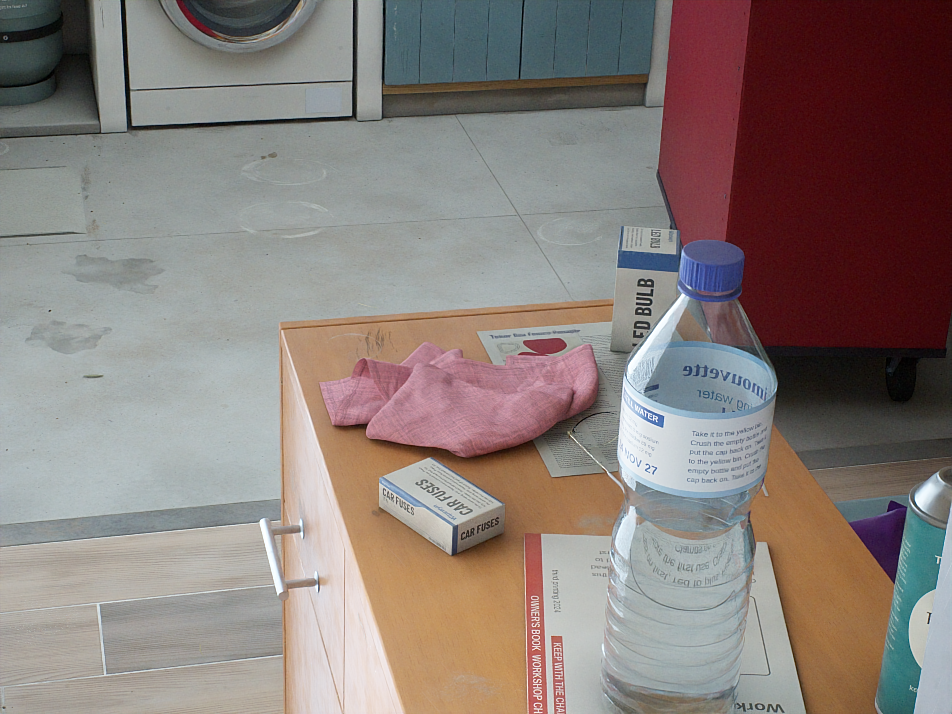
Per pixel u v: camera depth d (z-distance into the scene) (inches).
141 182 186.25
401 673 57.14
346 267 170.48
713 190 146.51
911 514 53.04
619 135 202.80
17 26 195.29
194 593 124.57
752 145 137.45
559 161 195.43
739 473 50.38
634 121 206.80
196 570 126.89
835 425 147.92
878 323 144.61
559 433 70.40
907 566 53.57
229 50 194.87
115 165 189.91
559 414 70.05
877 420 148.89
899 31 133.85
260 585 125.63
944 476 53.04
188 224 177.63
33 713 112.94
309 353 75.42
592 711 55.61
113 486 135.93
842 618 60.57
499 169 192.85
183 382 150.14
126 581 125.45
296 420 74.76
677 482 50.30
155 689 115.39
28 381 149.34
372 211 182.02
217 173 189.06
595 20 203.61
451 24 199.98
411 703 55.88
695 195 155.02
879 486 139.94
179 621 121.69
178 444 141.53
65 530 130.62
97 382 149.62
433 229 178.76
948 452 144.84
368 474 67.34
